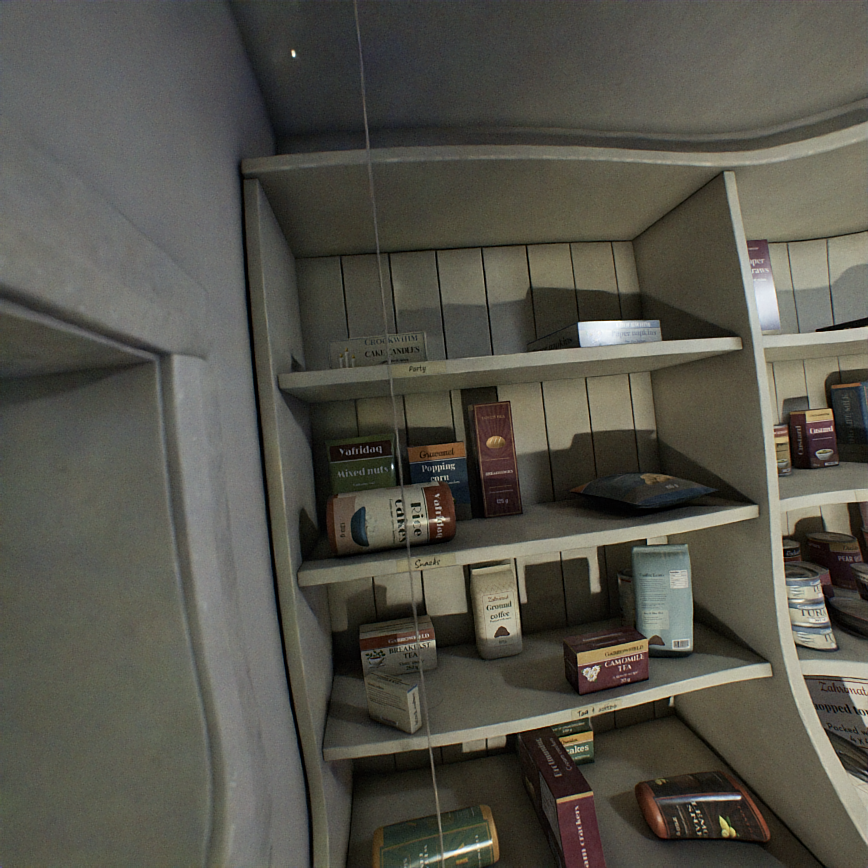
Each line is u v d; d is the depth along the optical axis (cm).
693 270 81.5
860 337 74.3
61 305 20.5
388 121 93.9
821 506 104.2
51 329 21.7
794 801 74.3
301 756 61.0
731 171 70.1
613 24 73.6
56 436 32.1
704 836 72.5
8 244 17.5
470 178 69.3
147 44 36.3
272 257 68.7
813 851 75.0
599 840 66.0
